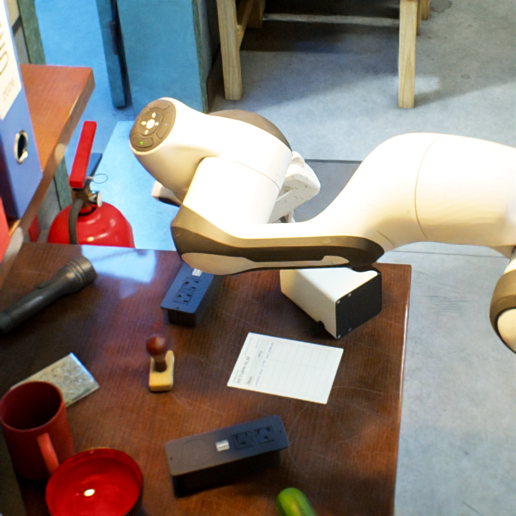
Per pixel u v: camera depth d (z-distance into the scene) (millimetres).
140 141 1310
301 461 1507
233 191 1277
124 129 3321
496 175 1113
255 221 1285
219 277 1763
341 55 3619
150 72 3243
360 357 1648
